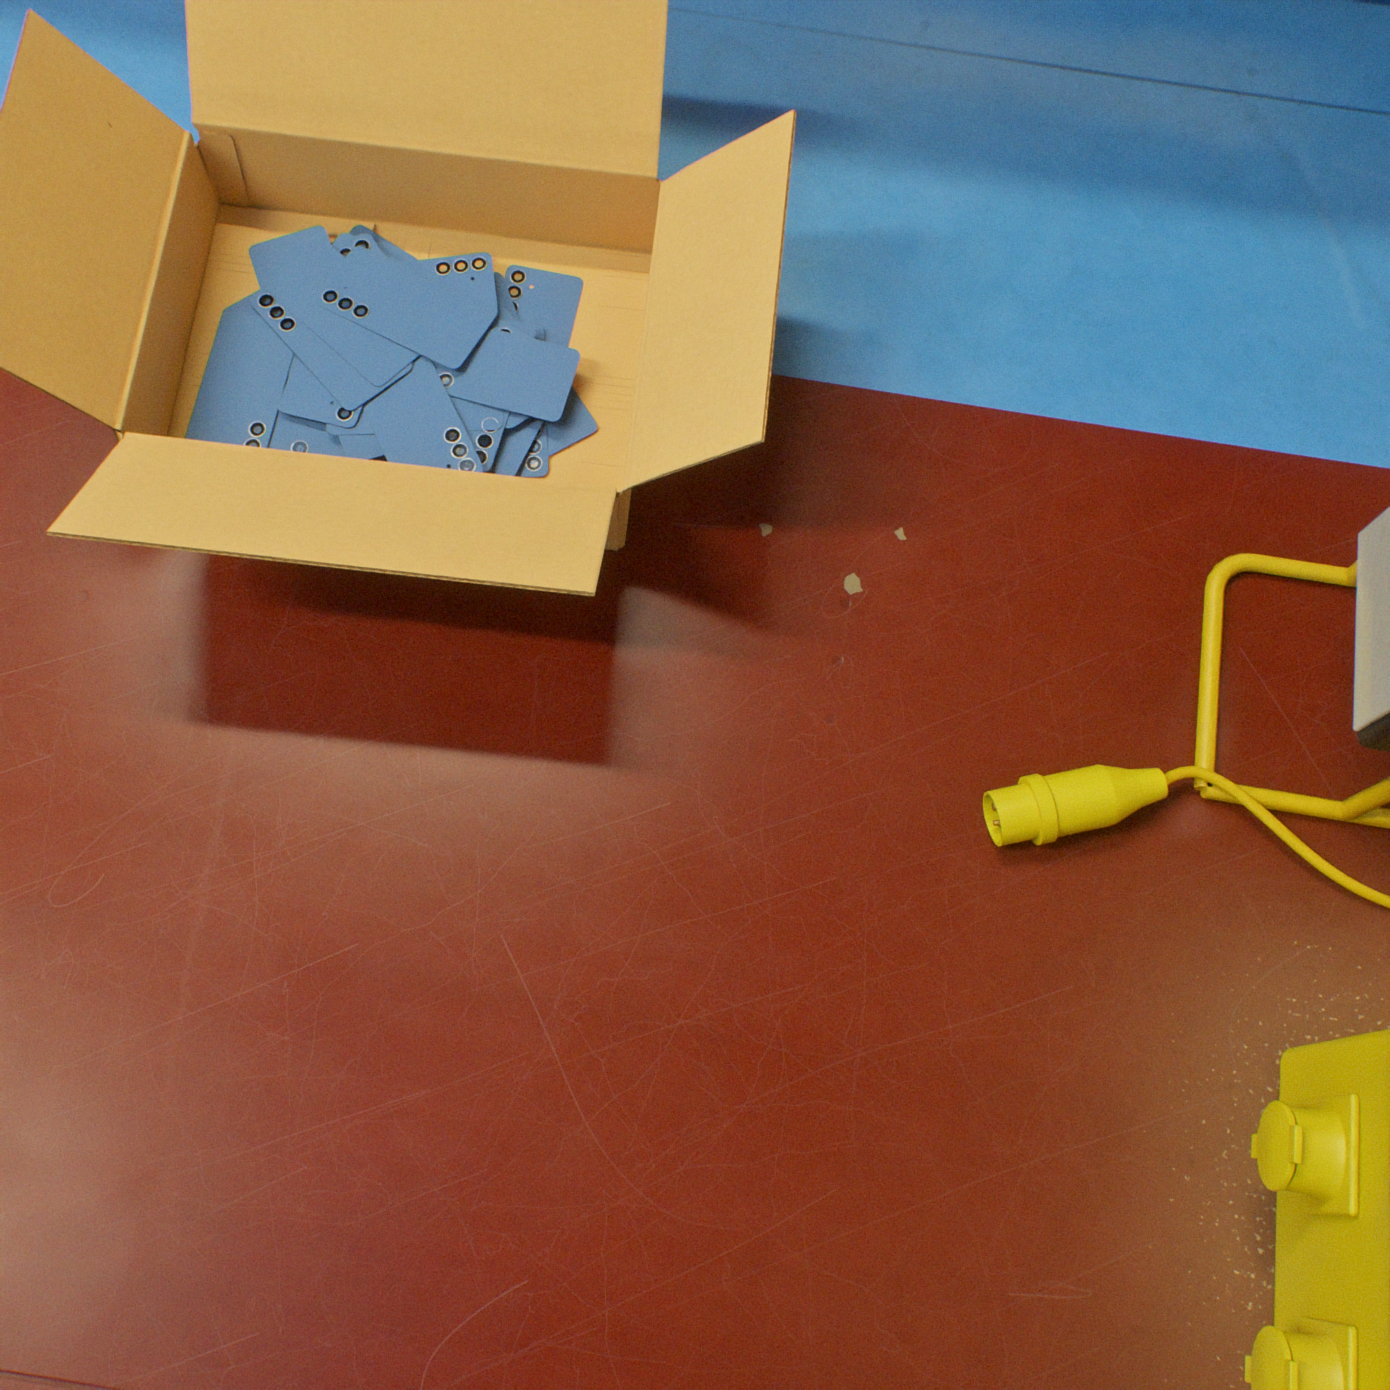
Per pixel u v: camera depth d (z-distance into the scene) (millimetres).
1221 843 1214
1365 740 1101
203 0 1208
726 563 1273
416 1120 1128
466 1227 1106
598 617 1255
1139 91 1433
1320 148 1420
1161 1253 1118
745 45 1435
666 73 1422
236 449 1164
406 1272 1096
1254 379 1343
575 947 1171
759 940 1177
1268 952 1188
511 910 1178
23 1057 1132
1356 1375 956
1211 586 1267
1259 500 1308
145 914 1167
